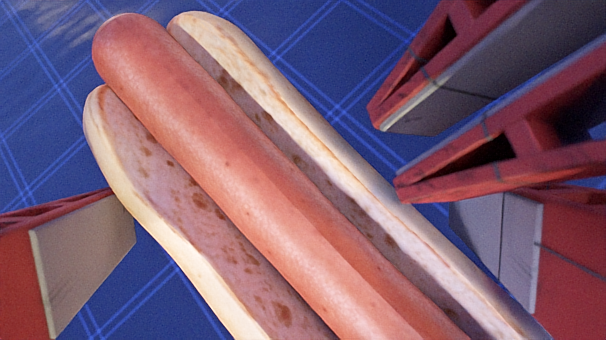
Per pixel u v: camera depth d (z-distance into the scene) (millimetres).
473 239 89
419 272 87
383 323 74
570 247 59
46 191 304
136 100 86
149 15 341
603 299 53
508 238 74
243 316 82
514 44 51
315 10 291
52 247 69
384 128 65
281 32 293
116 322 249
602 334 53
